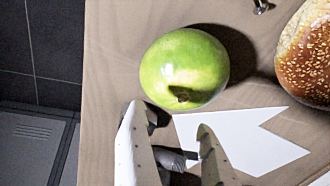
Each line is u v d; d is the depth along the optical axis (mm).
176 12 204
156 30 215
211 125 292
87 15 210
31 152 1427
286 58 201
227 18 206
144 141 151
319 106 222
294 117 279
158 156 312
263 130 293
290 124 286
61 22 1211
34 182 1349
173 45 188
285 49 201
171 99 200
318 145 309
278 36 215
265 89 254
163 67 190
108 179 385
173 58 187
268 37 216
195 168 356
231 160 336
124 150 145
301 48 192
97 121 298
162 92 198
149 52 199
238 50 225
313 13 182
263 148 316
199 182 380
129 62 239
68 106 1593
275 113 274
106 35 221
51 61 1366
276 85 250
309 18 184
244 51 226
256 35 215
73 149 1477
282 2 196
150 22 211
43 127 1514
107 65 242
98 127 305
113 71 247
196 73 188
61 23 1215
